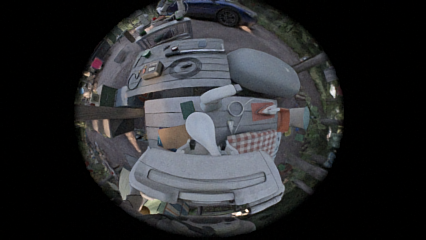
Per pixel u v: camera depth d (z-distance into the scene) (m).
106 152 0.935
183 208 0.705
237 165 0.072
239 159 0.081
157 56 0.401
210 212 0.723
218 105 0.262
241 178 0.055
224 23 1.006
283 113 0.688
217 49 0.425
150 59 0.397
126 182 0.541
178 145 0.394
